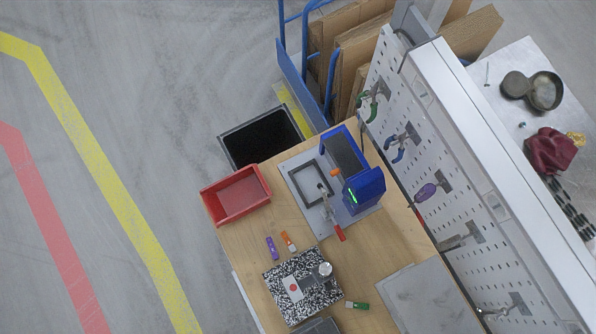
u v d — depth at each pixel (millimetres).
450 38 1541
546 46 2492
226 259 2181
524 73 1608
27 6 2538
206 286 2147
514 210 671
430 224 1166
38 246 2190
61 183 2273
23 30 2498
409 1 792
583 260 652
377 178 1130
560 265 650
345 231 1318
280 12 1950
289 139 2086
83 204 2245
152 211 2239
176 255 2184
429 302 1007
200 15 2527
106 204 2246
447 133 745
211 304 2126
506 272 897
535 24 2527
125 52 2465
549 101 1576
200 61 2453
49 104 2383
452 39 1539
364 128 1353
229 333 2093
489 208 734
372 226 1322
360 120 1347
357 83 1573
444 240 1030
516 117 1564
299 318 1211
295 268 1245
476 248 975
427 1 868
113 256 2180
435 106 740
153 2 2548
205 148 2325
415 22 803
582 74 2449
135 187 2270
